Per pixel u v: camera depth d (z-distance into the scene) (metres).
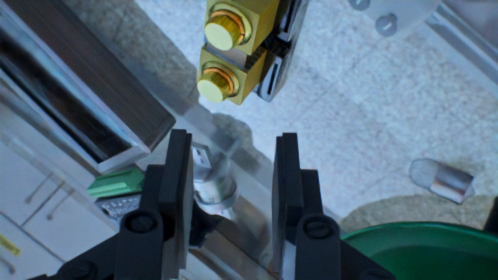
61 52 0.390
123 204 0.502
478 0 0.829
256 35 0.289
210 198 0.428
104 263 0.182
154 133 0.413
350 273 0.183
